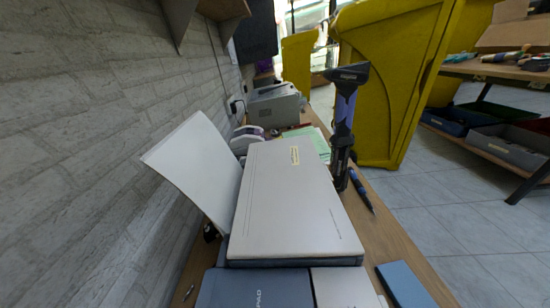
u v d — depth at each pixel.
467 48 1.429
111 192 0.247
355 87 0.303
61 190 0.190
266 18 1.161
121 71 0.287
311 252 0.206
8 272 0.146
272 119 0.873
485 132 1.120
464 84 2.322
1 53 0.157
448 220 0.932
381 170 1.367
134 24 0.327
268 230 0.245
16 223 0.155
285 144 0.450
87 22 0.239
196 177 0.277
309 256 0.206
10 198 0.153
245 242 0.237
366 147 1.348
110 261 0.234
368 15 0.890
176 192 0.397
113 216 0.245
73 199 0.200
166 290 0.330
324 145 0.654
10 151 0.156
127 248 0.261
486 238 0.820
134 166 0.291
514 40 1.017
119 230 0.252
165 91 0.399
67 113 0.204
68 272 0.188
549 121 1.035
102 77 0.253
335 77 0.293
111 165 0.251
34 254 0.163
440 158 1.320
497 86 2.053
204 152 0.325
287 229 0.239
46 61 0.189
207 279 0.242
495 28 1.111
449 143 1.434
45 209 0.175
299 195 0.288
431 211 0.997
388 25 0.888
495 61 0.979
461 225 0.895
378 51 0.967
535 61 0.775
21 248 0.156
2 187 0.149
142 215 0.296
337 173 0.409
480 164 1.183
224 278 0.232
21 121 0.165
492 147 1.006
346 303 0.180
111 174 0.250
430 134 1.597
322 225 0.233
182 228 0.404
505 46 1.081
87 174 0.218
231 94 0.978
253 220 0.265
